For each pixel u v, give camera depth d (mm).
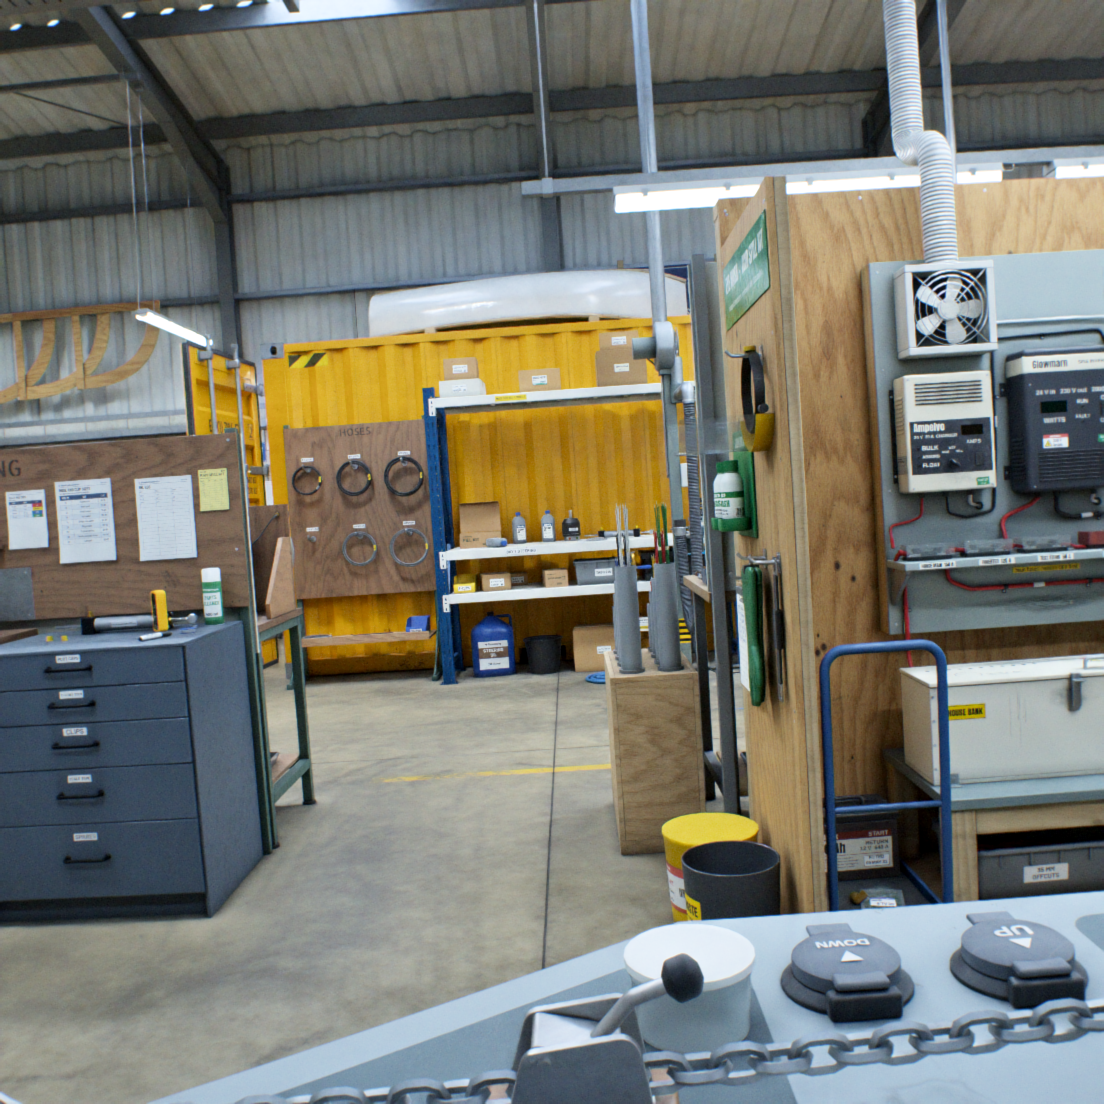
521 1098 550
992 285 2721
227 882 3235
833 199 2904
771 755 2658
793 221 2909
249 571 3619
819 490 2944
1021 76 9552
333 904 3128
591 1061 548
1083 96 10135
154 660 3020
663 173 3768
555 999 857
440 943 2796
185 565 3565
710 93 9612
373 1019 2390
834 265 2913
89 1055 2288
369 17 7995
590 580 6959
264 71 9010
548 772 4511
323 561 7516
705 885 2411
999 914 896
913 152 2804
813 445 2938
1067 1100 661
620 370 6860
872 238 2907
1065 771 2570
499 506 7587
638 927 2815
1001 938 840
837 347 2924
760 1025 791
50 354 10258
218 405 6912
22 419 10458
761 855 2577
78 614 3580
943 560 2712
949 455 2749
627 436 7571
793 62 9384
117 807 3043
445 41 8716
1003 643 2956
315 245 10349
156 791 3039
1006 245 2901
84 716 3032
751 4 8451
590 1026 586
